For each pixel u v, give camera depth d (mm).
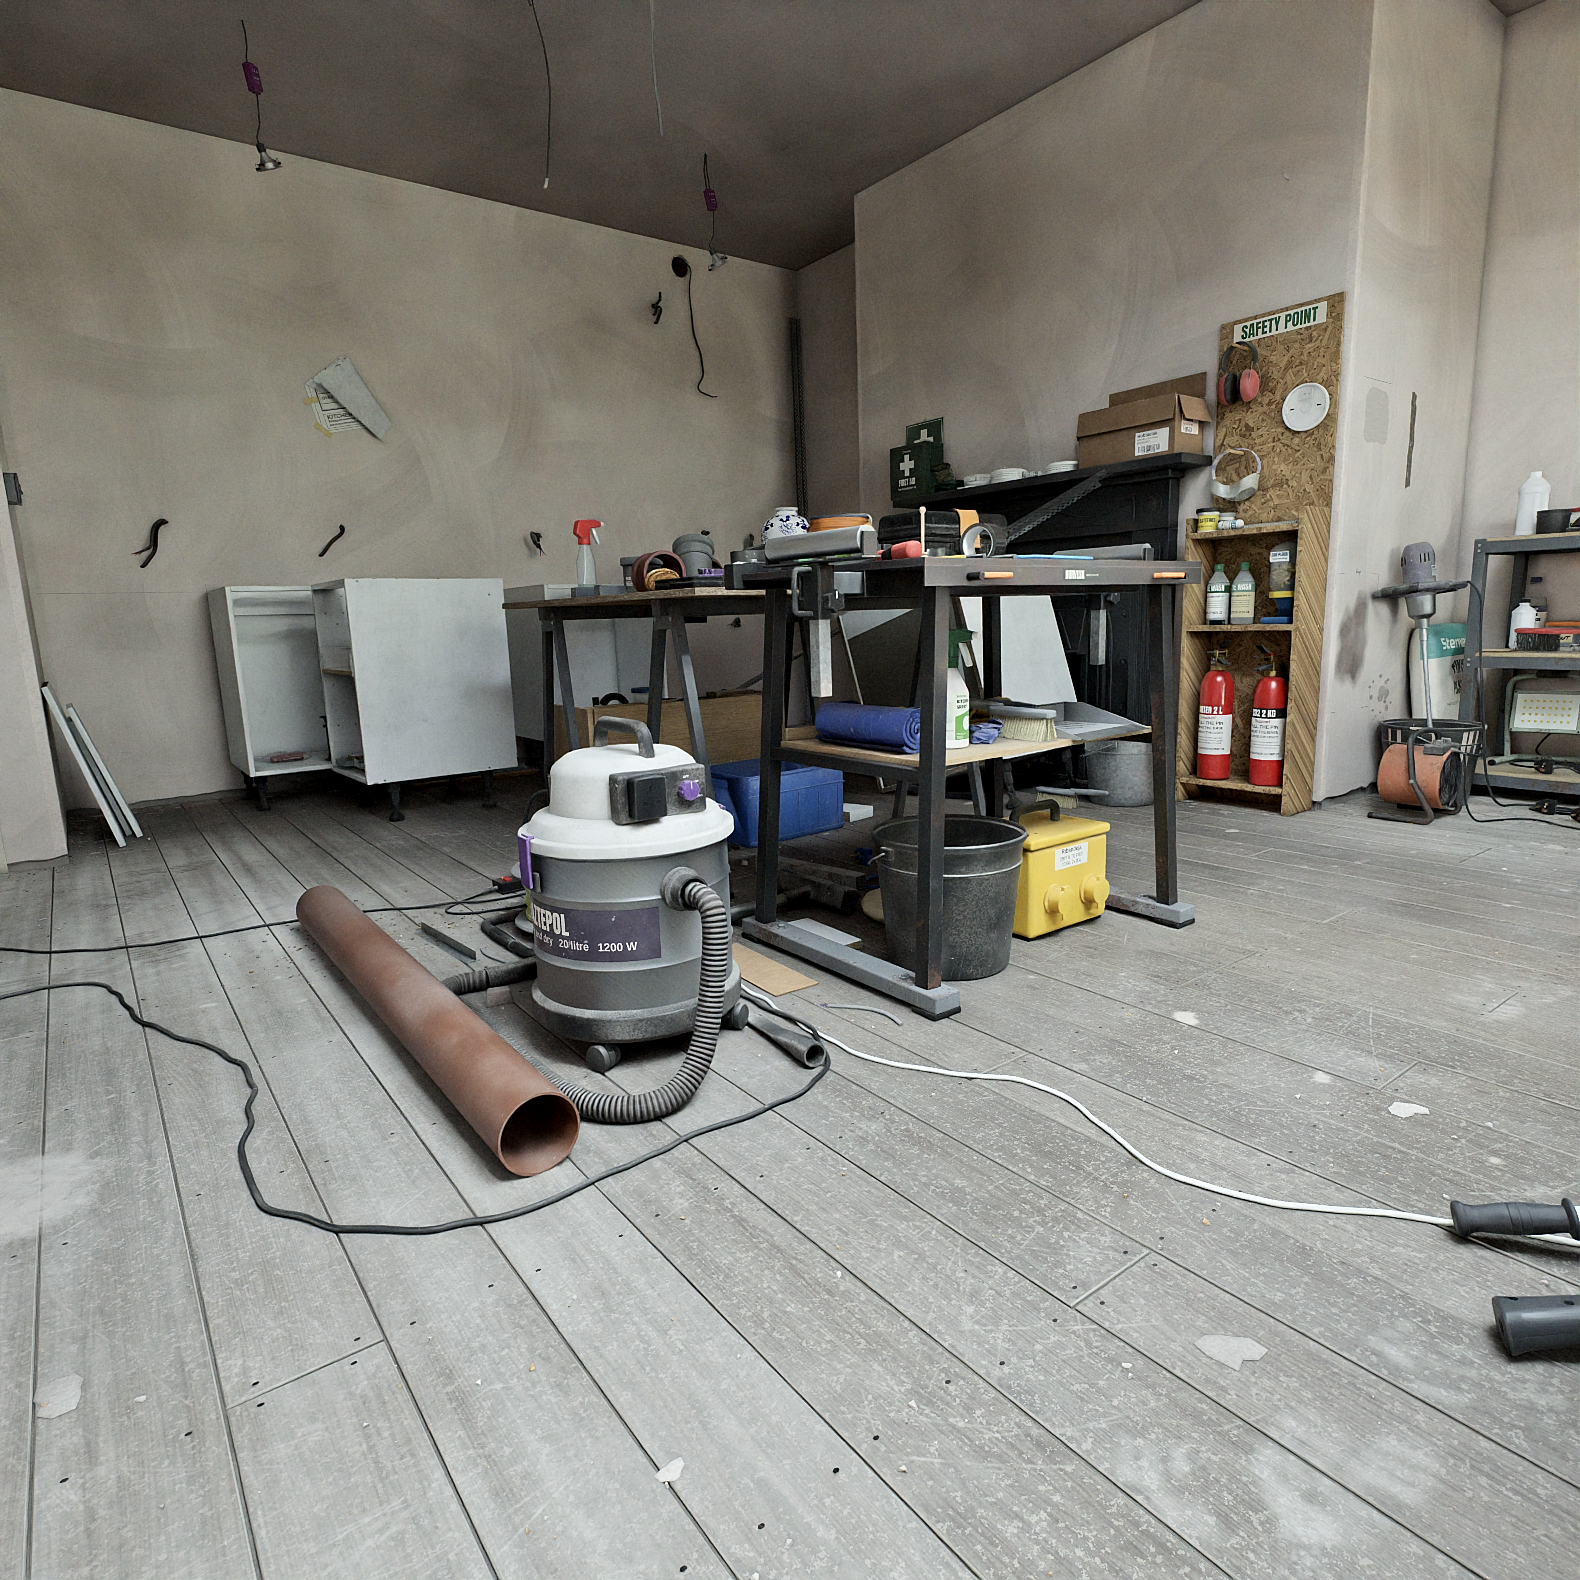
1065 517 3792
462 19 3155
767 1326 959
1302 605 3033
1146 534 3532
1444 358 3363
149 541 3887
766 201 4611
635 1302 1000
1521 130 3331
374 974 1714
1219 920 2144
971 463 4223
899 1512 757
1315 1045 1527
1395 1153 1224
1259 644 3300
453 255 4438
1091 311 3656
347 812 3742
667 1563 721
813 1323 961
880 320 4548
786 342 5577
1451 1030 1565
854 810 3292
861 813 3316
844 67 3502
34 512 3661
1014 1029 1621
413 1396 890
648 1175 1227
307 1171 1267
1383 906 2207
